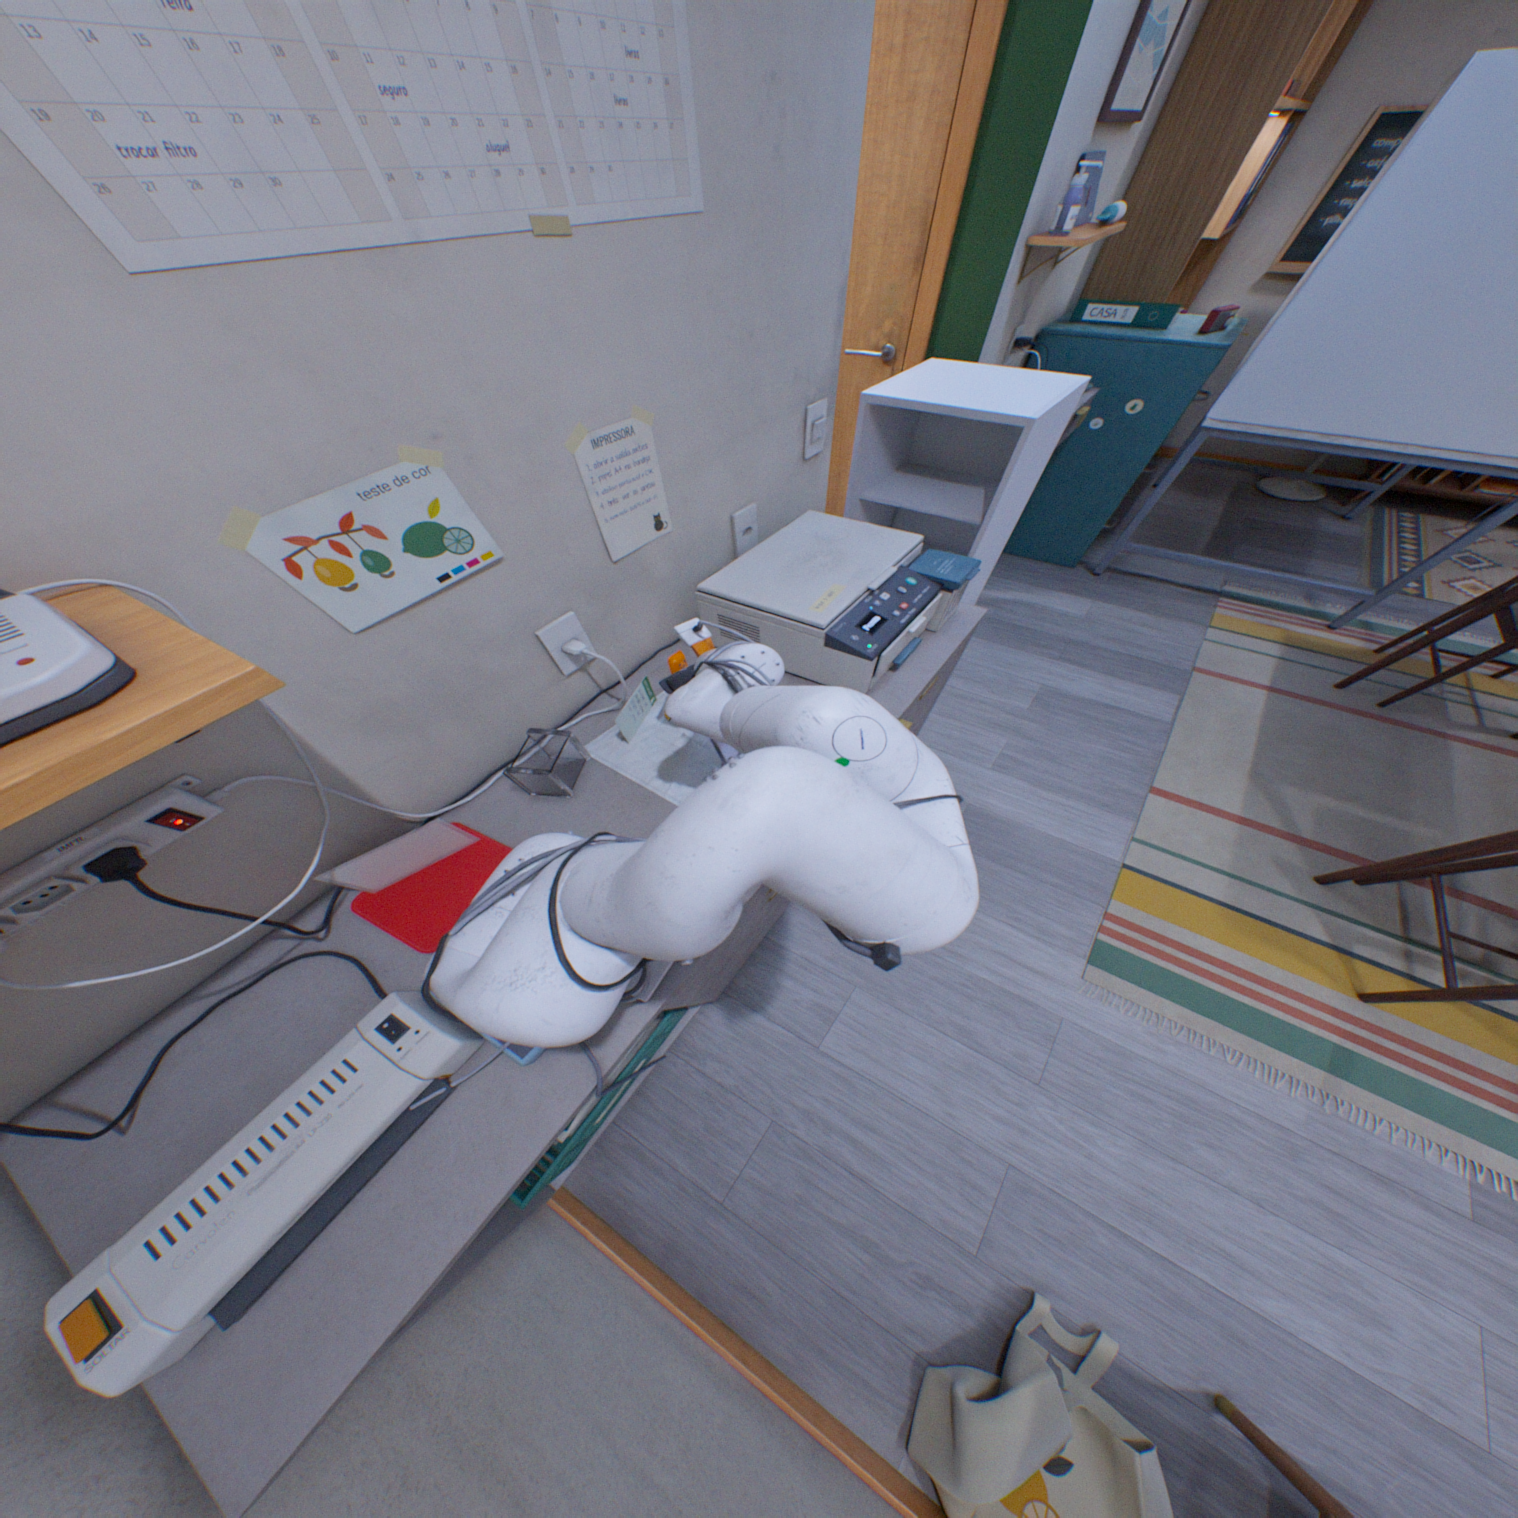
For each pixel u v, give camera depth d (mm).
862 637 837
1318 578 2374
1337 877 1364
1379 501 2843
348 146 364
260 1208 455
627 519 773
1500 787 1607
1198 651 2061
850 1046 1189
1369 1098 1102
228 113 320
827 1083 1144
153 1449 414
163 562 408
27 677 265
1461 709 1823
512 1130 537
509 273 483
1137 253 1833
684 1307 896
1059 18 1011
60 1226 496
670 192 557
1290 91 1679
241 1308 440
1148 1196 1011
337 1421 495
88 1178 519
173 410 369
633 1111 1118
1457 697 1861
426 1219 494
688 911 214
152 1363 408
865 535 988
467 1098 556
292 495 448
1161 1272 944
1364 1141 1059
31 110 273
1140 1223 986
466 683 709
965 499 1587
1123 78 1232
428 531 554
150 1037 602
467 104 399
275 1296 463
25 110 272
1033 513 2340
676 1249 977
